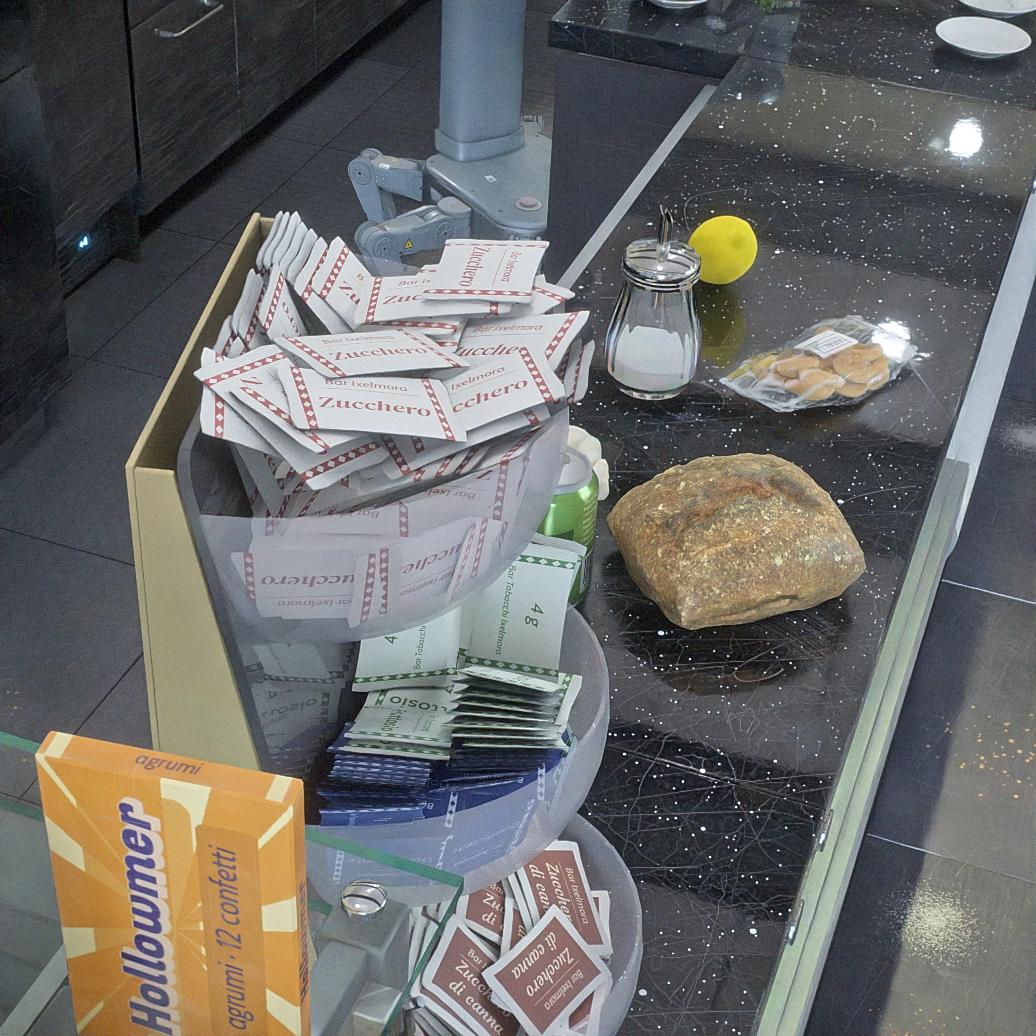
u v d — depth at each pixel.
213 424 0.638
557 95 2.280
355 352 0.693
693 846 1.137
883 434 1.528
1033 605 2.858
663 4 2.283
